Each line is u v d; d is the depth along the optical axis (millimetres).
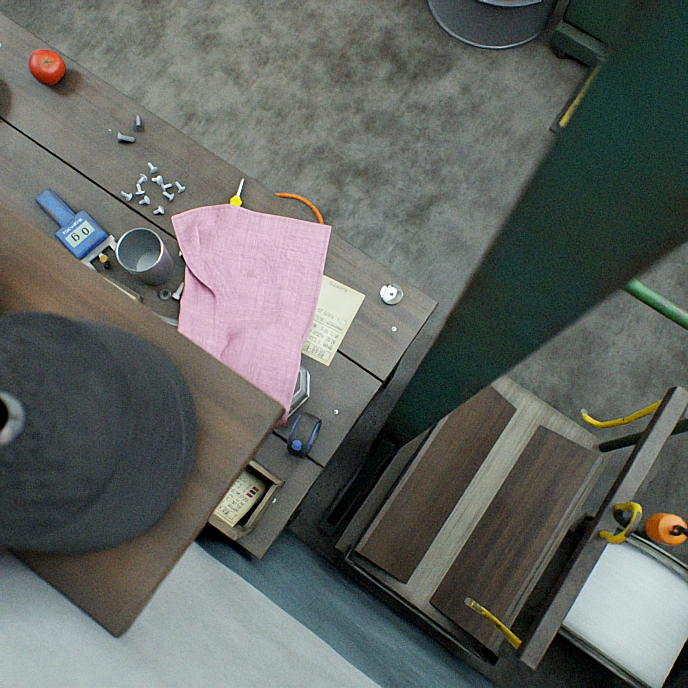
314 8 2239
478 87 2164
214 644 613
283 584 1085
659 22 153
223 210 1170
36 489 368
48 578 496
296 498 1072
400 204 2063
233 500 973
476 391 559
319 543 1817
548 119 2135
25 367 381
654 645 1453
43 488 369
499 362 450
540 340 369
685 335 1960
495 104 2149
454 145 2113
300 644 814
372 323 1143
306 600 1090
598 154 206
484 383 521
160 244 1083
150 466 420
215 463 516
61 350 390
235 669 591
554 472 1630
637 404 1910
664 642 1460
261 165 2096
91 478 375
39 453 368
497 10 2029
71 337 395
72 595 493
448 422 1629
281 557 1321
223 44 2204
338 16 2231
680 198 200
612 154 202
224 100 2153
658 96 172
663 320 1971
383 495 1667
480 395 1664
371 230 2042
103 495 379
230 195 1202
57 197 1177
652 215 215
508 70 2180
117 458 381
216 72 2178
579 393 1918
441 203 2064
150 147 1226
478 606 1104
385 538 1578
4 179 1210
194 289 1152
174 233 1184
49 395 376
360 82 2169
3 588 444
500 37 2147
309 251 1173
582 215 239
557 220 253
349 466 1868
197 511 508
